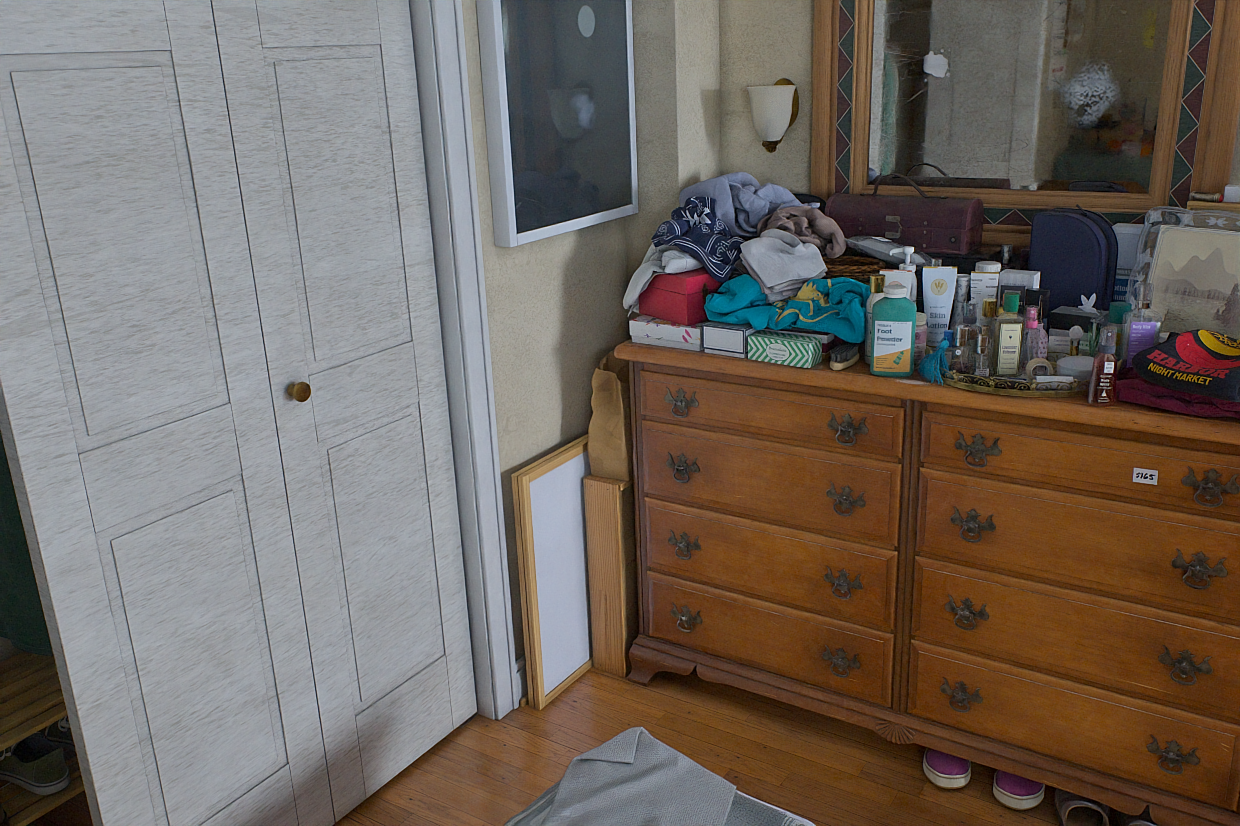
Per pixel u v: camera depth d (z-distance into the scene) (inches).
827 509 88.89
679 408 93.99
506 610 98.47
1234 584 73.34
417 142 83.87
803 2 99.35
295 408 77.46
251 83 70.58
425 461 89.93
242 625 76.34
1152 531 75.24
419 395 88.12
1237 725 76.25
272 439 76.13
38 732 84.51
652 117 101.97
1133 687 79.31
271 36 71.36
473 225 87.30
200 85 67.51
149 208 65.83
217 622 74.49
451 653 96.42
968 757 87.61
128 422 66.68
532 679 101.06
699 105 103.51
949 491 82.57
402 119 82.20
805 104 102.03
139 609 69.23
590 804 69.87
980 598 83.75
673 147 101.67
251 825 79.69
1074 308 85.00
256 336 73.72
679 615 100.82
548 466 97.06
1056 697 82.71
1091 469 76.27
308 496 79.68
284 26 72.10
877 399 84.06
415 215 84.81
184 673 72.83
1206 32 82.01
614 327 108.14
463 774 93.13
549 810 69.51
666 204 103.87
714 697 102.45
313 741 83.72
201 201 68.70
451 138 83.83
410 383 87.03
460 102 84.11
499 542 96.36
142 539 68.67
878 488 85.79
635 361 95.59
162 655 71.17
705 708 100.83
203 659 73.96
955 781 88.18
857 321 84.93
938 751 90.64
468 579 96.68
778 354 87.07
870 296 84.86
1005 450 79.25
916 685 89.23
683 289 91.41
